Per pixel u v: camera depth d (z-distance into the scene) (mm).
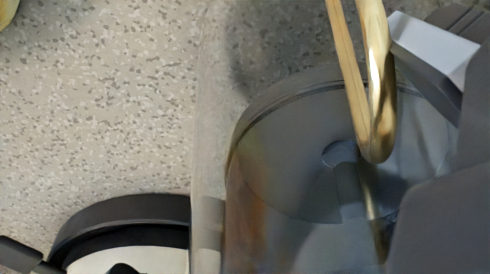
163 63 242
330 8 135
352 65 113
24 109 264
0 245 272
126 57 240
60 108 262
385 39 72
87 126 269
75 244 313
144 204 290
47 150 282
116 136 272
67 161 286
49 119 267
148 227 290
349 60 115
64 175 294
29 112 265
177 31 230
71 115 265
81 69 246
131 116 263
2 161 289
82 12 226
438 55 58
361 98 104
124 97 255
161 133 269
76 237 296
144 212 285
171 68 243
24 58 243
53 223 323
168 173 288
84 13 227
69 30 232
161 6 223
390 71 72
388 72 72
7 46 239
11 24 232
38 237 333
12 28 233
